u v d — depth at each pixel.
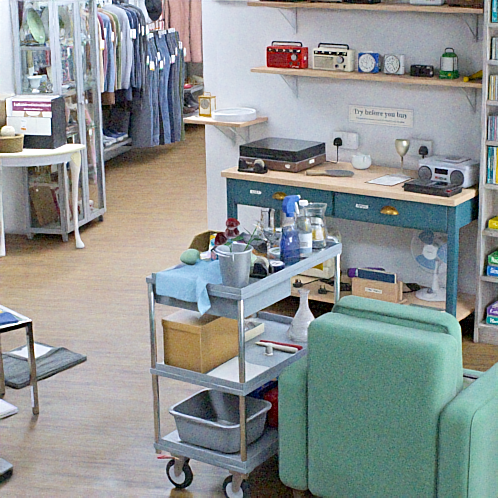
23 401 5.393
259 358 4.490
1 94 7.862
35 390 5.212
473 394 3.849
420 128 6.279
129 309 6.666
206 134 7.099
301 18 6.532
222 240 4.012
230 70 6.888
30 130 7.681
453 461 3.781
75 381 5.624
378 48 6.306
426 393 3.784
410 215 5.850
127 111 10.323
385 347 3.832
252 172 6.342
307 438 4.128
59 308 6.705
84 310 6.663
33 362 5.176
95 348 6.060
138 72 10.124
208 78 6.992
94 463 4.757
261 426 4.497
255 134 6.896
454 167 5.890
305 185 6.126
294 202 4.381
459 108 6.123
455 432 3.751
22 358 5.852
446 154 6.229
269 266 4.275
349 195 6.024
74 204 7.878
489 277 5.914
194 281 4.183
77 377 5.673
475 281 6.310
